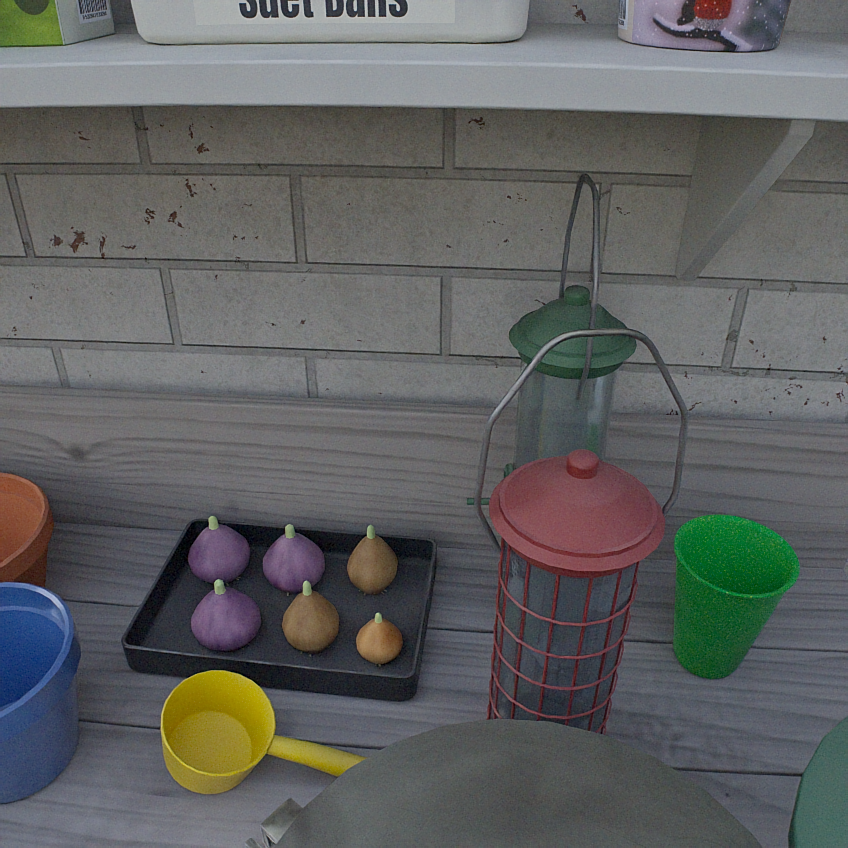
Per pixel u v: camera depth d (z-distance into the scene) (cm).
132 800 48.7
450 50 36.2
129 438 65.8
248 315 62.8
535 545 36.9
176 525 70.7
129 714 54.2
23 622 51.9
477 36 38.1
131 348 65.4
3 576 55.0
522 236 57.2
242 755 51.1
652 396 63.4
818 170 52.6
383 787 29.1
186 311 63.1
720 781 49.8
